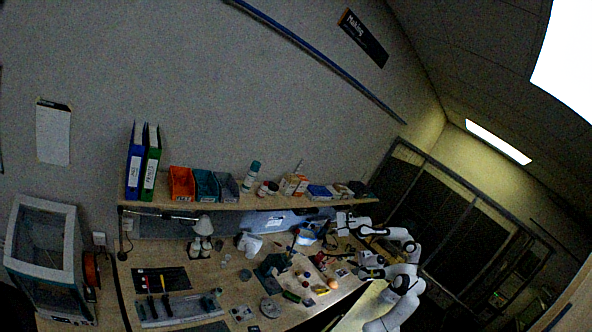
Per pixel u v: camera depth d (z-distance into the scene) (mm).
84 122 534
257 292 1178
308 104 1353
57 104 396
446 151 3611
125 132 704
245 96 1048
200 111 926
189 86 830
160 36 632
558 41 488
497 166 2999
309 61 1183
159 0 547
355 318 1342
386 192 3167
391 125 2217
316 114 1444
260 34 919
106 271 703
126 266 751
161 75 718
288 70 1130
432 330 2471
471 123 2736
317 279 1566
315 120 1468
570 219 1925
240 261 1344
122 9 459
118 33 499
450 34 1172
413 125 2617
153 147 646
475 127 2769
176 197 798
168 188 832
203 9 689
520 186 2683
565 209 1970
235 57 905
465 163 3366
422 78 2160
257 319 989
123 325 525
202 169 1085
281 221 1784
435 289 3209
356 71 1468
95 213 696
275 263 1256
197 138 982
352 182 2306
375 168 2506
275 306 1109
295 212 1741
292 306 1206
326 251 1976
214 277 1101
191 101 871
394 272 1113
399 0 1154
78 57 408
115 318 521
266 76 1065
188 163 1009
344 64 1363
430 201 3633
